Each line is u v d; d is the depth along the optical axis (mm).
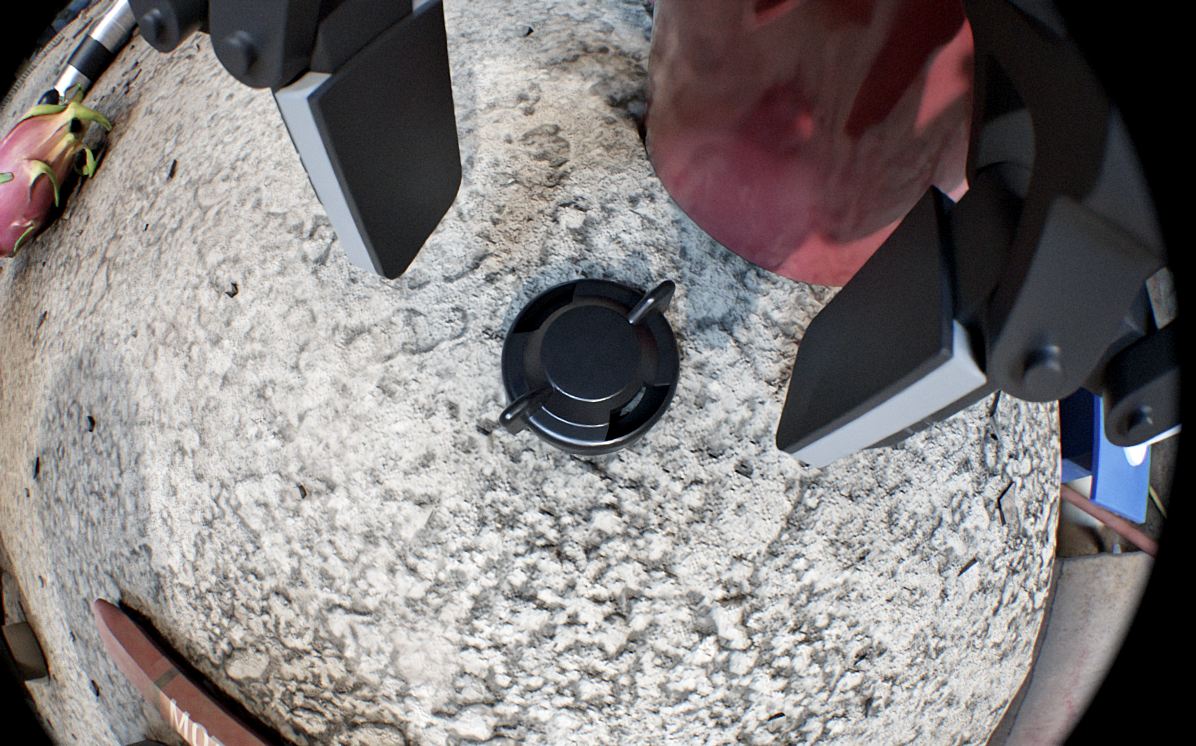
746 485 96
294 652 90
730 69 65
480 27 133
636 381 87
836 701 81
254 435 103
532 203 113
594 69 124
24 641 71
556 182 114
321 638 91
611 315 89
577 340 88
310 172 51
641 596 91
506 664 89
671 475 97
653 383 89
